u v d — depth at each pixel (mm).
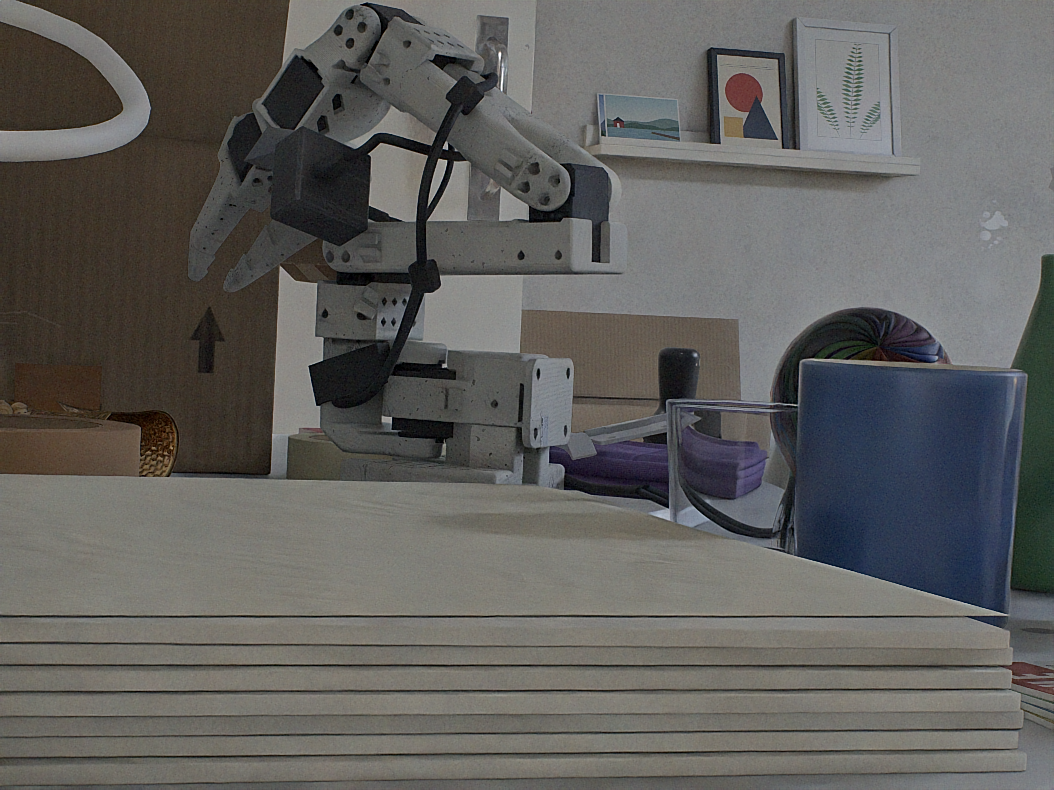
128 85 402
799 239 4624
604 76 4487
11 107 1340
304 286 2784
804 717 599
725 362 4557
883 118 4607
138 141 1368
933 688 609
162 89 1361
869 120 4598
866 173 4610
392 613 585
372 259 1159
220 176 1225
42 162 1351
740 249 4589
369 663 571
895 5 4656
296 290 2781
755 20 4571
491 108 1143
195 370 1385
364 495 899
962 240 4729
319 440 1352
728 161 4464
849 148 4576
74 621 551
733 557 748
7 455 949
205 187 1381
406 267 1151
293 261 1680
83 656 551
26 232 1351
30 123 1347
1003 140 4743
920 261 4704
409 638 571
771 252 4608
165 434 1236
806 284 4634
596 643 584
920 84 4682
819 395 860
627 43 4496
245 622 563
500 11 2843
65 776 543
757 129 4530
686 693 587
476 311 2855
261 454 1401
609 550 751
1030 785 597
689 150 4440
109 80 413
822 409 859
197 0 1348
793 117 4606
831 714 601
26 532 722
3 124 1343
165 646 557
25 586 602
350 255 1168
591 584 662
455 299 2846
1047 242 4785
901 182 4682
